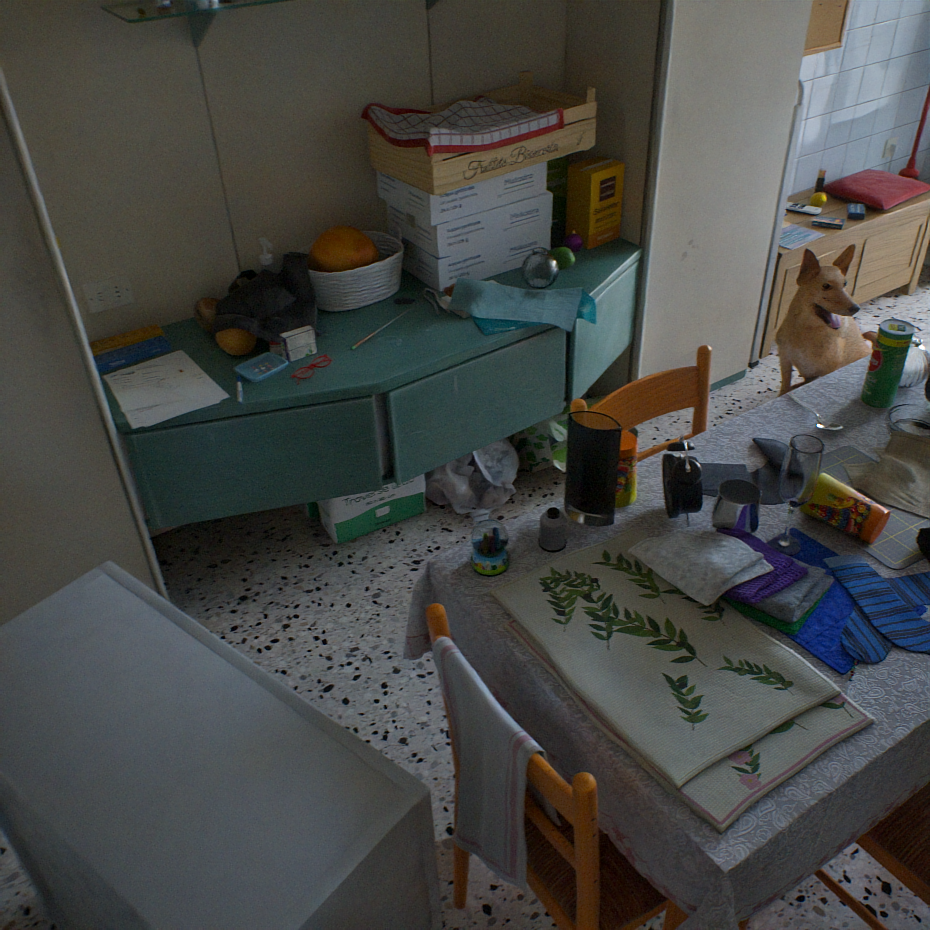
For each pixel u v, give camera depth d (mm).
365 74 2499
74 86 2123
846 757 1249
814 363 3027
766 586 1461
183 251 2455
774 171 3010
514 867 1413
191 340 2447
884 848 1516
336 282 2480
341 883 1141
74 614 1532
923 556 1560
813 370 3079
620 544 1601
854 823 1342
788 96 2873
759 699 1323
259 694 1382
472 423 2495
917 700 1322
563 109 2695
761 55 2722
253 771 1274
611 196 2793
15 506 2101
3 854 2018
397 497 2810
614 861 1476
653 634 1430
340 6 2373
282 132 2448
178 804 1236
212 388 2241
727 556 1498
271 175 2489
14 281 1864
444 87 2651
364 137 2587
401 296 2617
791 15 2711
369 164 2636
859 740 1271
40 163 2161
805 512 1634
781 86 2833
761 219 3093
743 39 2651
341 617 2558
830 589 1502
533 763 1214
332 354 2360
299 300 2474
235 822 1212
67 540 2218
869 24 3553
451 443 2484
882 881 1902
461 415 2455
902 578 1520
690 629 1436
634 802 1257
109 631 1498
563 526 1578
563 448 3026
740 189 2960
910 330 1836
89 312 2395
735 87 2726
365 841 1183
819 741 1265
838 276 2775
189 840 1193
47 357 1976
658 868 1257
